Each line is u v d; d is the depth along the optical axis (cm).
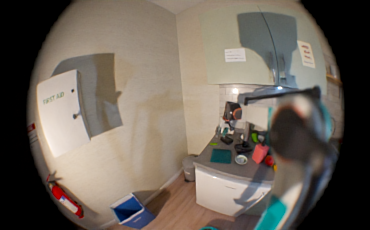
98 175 42.3
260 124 22.2
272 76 38.6
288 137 5.2
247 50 43.4
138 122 79.5
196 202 81.8
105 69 47.9
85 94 38.0
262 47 35.9
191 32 91.6
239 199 42.1
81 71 31.2
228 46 50.1
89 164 37.8
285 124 5.9
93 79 41.5
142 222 43.3
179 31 100.2
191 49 100.7
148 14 59.9
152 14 63.7
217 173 51.9
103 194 39.6
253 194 34.4
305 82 21.0
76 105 26.4
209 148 75.9
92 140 43.7
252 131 83.2
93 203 24.9
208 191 59.7
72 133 23.8
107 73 50.1
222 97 96.5
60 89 14.9
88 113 41.5
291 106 6.3
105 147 52.8
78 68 28.3
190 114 130.9
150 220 52.8
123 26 46.1
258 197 31.8
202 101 114.0
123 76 62.2
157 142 100.0
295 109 5.5
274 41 28.0
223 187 48.7
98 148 47.4
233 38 45.5
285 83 31.9
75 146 24.5
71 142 22.3
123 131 67.3
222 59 56.4
